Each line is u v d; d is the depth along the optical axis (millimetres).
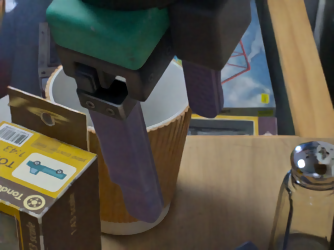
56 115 537
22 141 548
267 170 726
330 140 757
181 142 627
